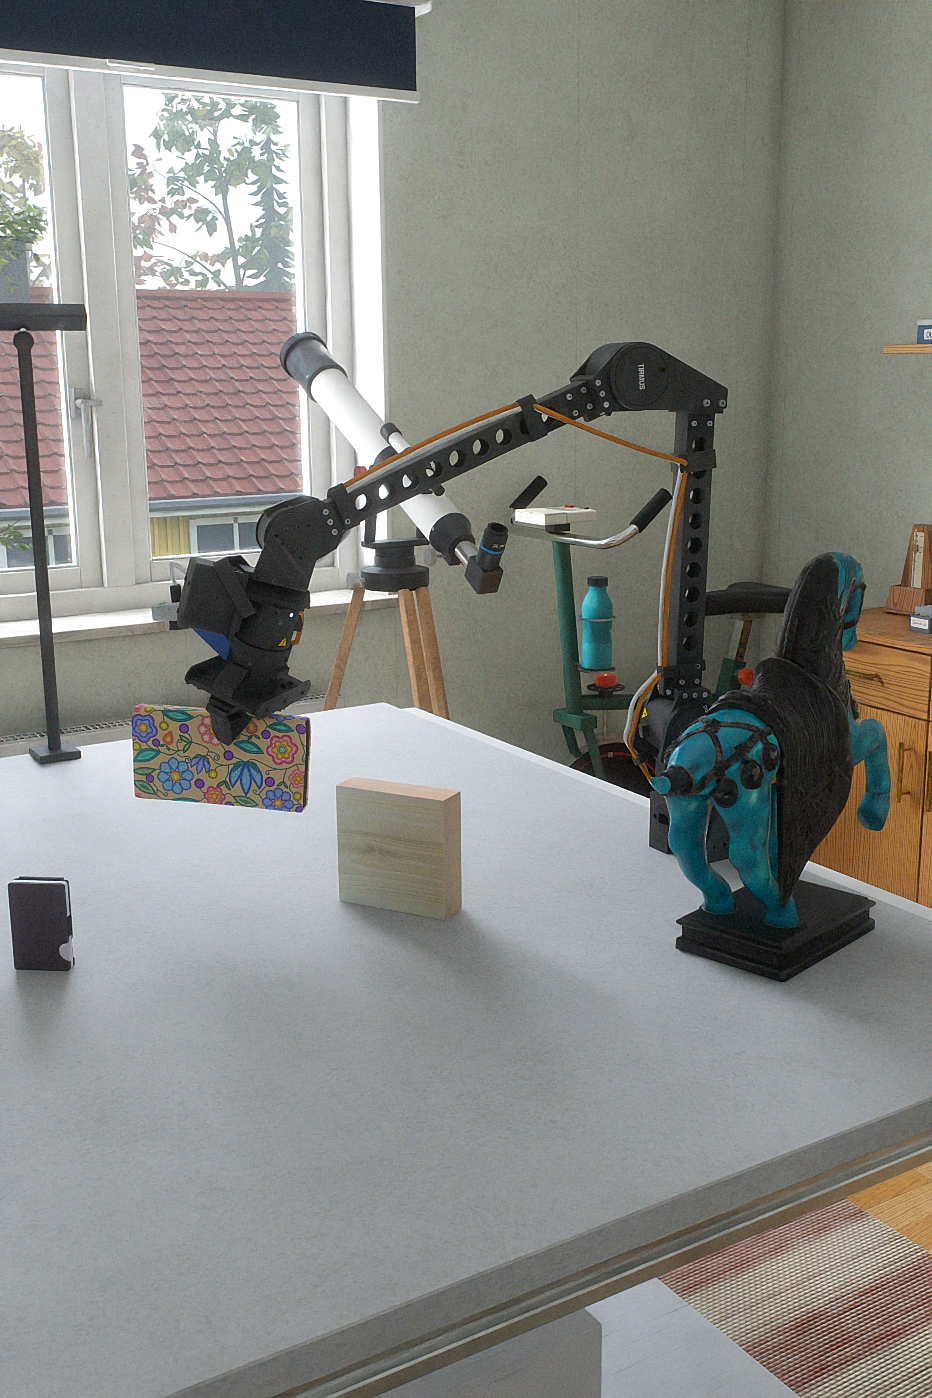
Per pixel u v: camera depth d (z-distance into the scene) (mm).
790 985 1294
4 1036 1211
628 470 3730
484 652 3602
